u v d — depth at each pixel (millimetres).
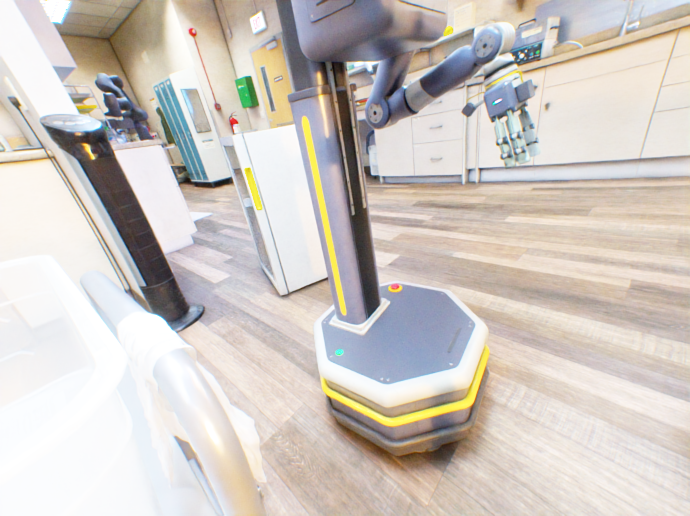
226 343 1414
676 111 2148
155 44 6082
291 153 1492
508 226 2031
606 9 2579
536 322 1202
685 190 2061
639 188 2219
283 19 654
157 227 2677
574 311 1228
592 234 1750
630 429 834
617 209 1982
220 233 3079
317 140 711
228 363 1289
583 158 2499
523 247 1744
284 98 5324
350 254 827
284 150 1474
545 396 931
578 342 1091
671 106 2152
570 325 1165
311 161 747
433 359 775
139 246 1511
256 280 1955
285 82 5158
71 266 1738
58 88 1397
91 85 7023
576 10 2674
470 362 756
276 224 1561
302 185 1562
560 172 2676
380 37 510
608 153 2403
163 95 5738
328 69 672
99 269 1818
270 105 5668
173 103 5607
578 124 2444
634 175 2415
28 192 1596
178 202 2758
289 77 5049
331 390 845
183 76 5411
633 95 2228
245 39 5431
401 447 766
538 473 768
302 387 1100
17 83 1355
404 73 851
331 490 799
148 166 2568
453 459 814
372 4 475
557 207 2173
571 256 1583
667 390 914
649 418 853
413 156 3403
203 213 4008
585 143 2459
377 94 884
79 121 1321
